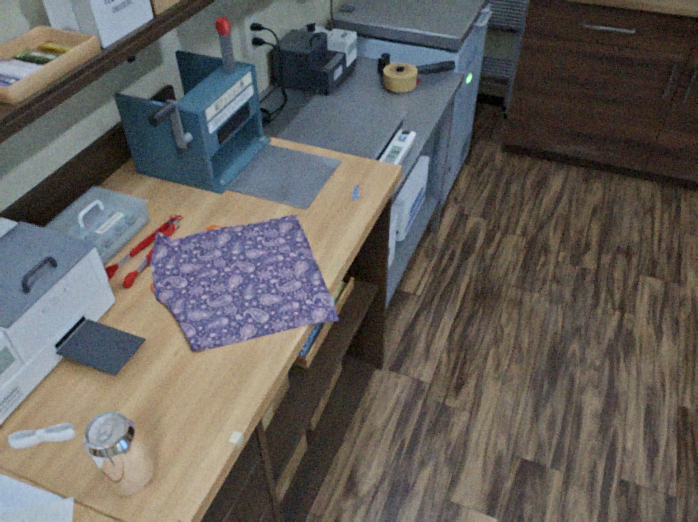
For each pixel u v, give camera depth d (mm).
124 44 1084
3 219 1063
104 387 976
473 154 2983
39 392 971
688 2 2280
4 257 978
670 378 2004
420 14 2219
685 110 2488
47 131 1224
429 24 2152
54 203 1267
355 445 1837
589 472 1767
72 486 855
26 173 1202
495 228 2571
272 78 2058
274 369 999
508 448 1825
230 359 1015
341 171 1410
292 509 1603
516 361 2061
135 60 1409
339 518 1675
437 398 1956
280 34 2031
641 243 2493
